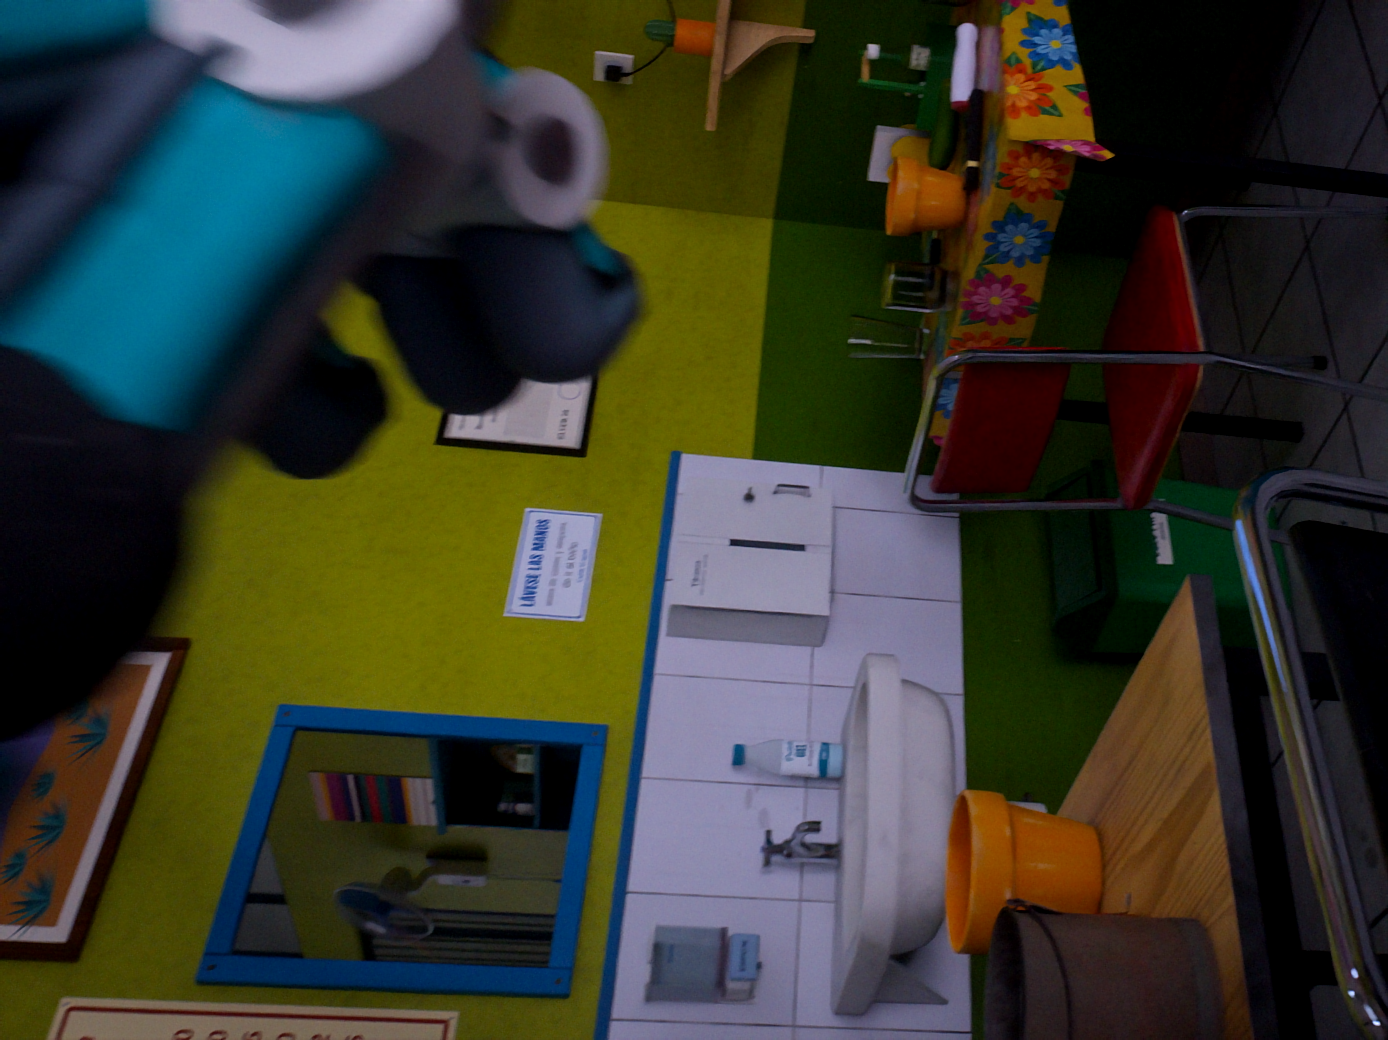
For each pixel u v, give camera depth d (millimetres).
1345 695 906
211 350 58
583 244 96
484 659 2945
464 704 2879
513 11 3387
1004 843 1437
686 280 3678
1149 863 1333
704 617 2988
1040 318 3797
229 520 3046
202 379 58
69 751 2692
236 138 60
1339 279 2995
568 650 2988
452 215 92
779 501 3150
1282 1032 1121
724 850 2774
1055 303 3840
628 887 2700
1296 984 1147
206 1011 2460
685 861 2748
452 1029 2505
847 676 3047
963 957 2721
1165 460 2544
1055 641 3192
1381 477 2710
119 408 55
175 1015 2448
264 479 3121
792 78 3540
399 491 3157
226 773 2718
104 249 57
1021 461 2533
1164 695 1346
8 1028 2399
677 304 3623
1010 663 3139
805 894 2747
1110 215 3879
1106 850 1463
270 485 3114
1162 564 3020
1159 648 1375
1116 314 2817
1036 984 1115
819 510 3152
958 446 2479
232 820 2666
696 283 3677
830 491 3188
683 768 2862
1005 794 2947
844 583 3188
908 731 2585
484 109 71
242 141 60
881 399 3539
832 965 2668
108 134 58
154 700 2764
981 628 3182
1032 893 1434
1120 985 1126
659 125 3634
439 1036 2495
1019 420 2459
